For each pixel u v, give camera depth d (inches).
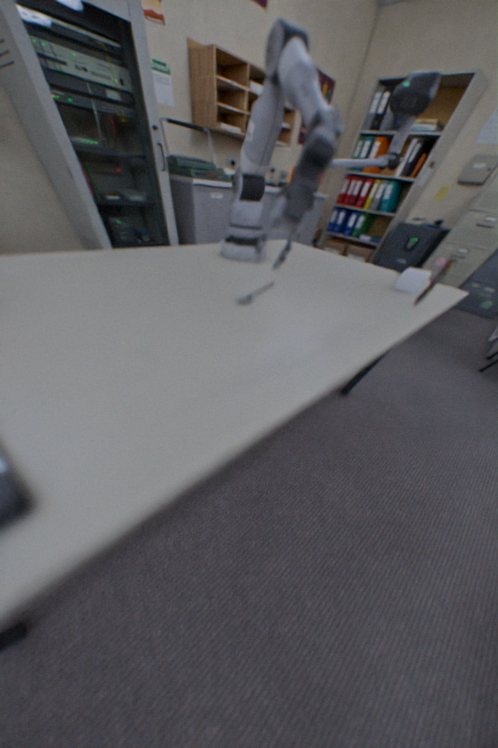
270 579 25.38
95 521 6.57
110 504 6.93
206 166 73.54
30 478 7.22
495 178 72.86
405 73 86.47
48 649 20.19
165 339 13.74
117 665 19.96
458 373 61.01
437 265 94.93
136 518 6.93
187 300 18.08
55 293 16.52
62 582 23.40
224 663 20.69
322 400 47.54
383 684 20.80
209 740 17.82
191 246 30.52
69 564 6.05
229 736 18.04
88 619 21.74
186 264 24.68
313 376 12.66
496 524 32.59
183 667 20.27
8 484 6.72
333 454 38.19
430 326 82.13
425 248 98.46
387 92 84.44
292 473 34.90
